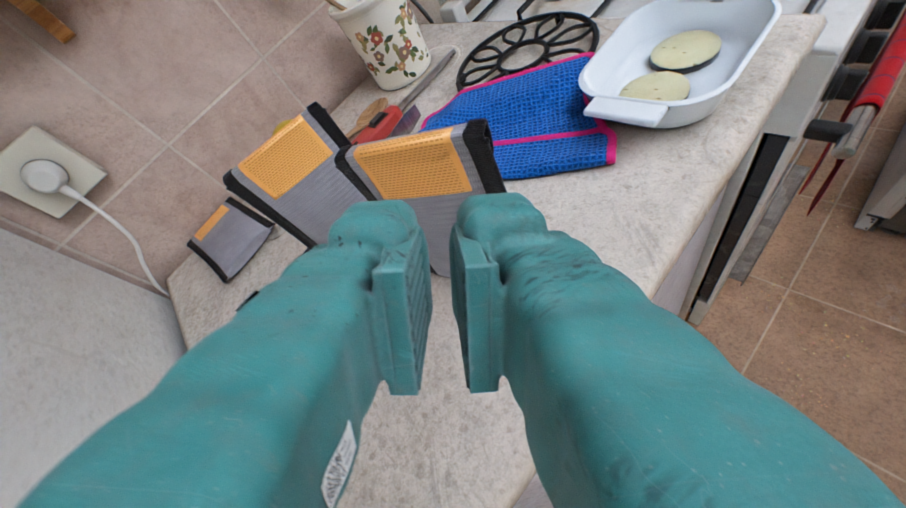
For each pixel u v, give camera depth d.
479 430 0.243
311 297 0.072
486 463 0.231
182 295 0.512
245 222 0.503
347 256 0.094
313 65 0.592
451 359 0.281
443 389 0.270
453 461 0.240
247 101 0.548
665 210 0.271
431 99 0.509
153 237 0.538
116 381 0.336
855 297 0.861
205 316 0.458
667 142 0.303
